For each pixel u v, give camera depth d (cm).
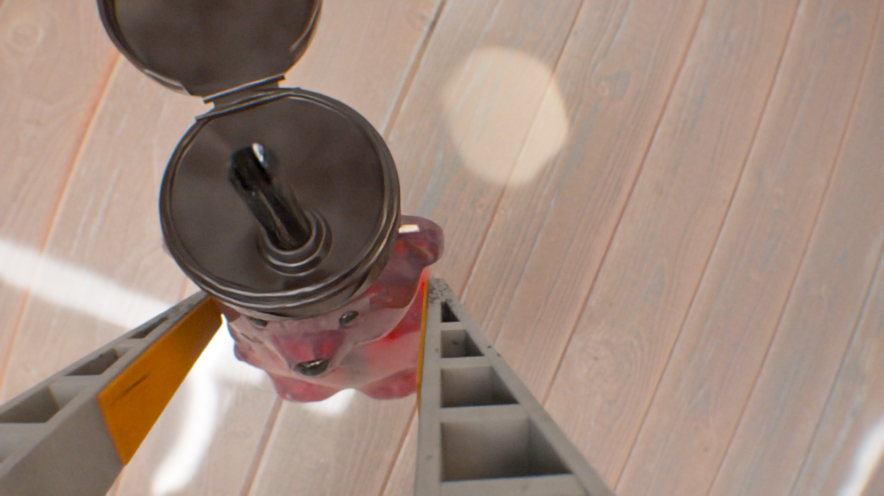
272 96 8.9
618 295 34.9
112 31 8.6
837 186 37.9
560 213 33.5
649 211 34.8
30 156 26.8
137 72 27.6
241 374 30.4
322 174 8.9
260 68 9.6
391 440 32.7
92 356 9.7
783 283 37.6
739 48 35.1
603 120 33.5
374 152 9.0
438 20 30.8
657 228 35.0
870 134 38.2
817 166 37.4
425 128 31.2
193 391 29.9
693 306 36.2
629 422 36.0
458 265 32.5
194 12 9.3
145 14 9.1
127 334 10.6
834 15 36.6
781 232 37.2
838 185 37.9
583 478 6.0
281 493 31.6
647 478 36.8
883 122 38.5
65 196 27.5
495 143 32.2
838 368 39.6
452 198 32.0
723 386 37.4
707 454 37.7
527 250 33.3
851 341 39.6
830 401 39.8
